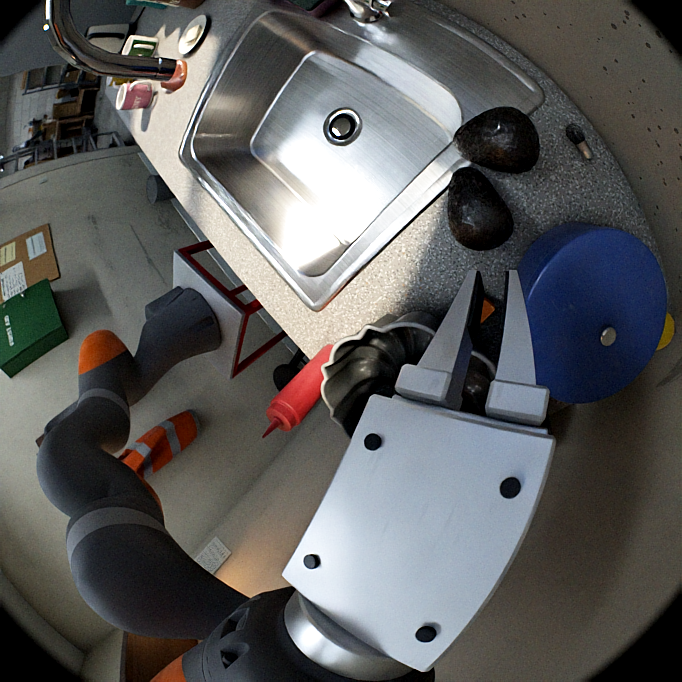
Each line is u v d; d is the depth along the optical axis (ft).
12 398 1.510
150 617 0.200
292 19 0.679
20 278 2.154
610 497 0.377
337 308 1.345
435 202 0.879
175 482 2.951
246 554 1.778
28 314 1.969
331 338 1.461
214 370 4.462
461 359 0.314
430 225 0.933
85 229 3.661
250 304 2.299
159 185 4.843
